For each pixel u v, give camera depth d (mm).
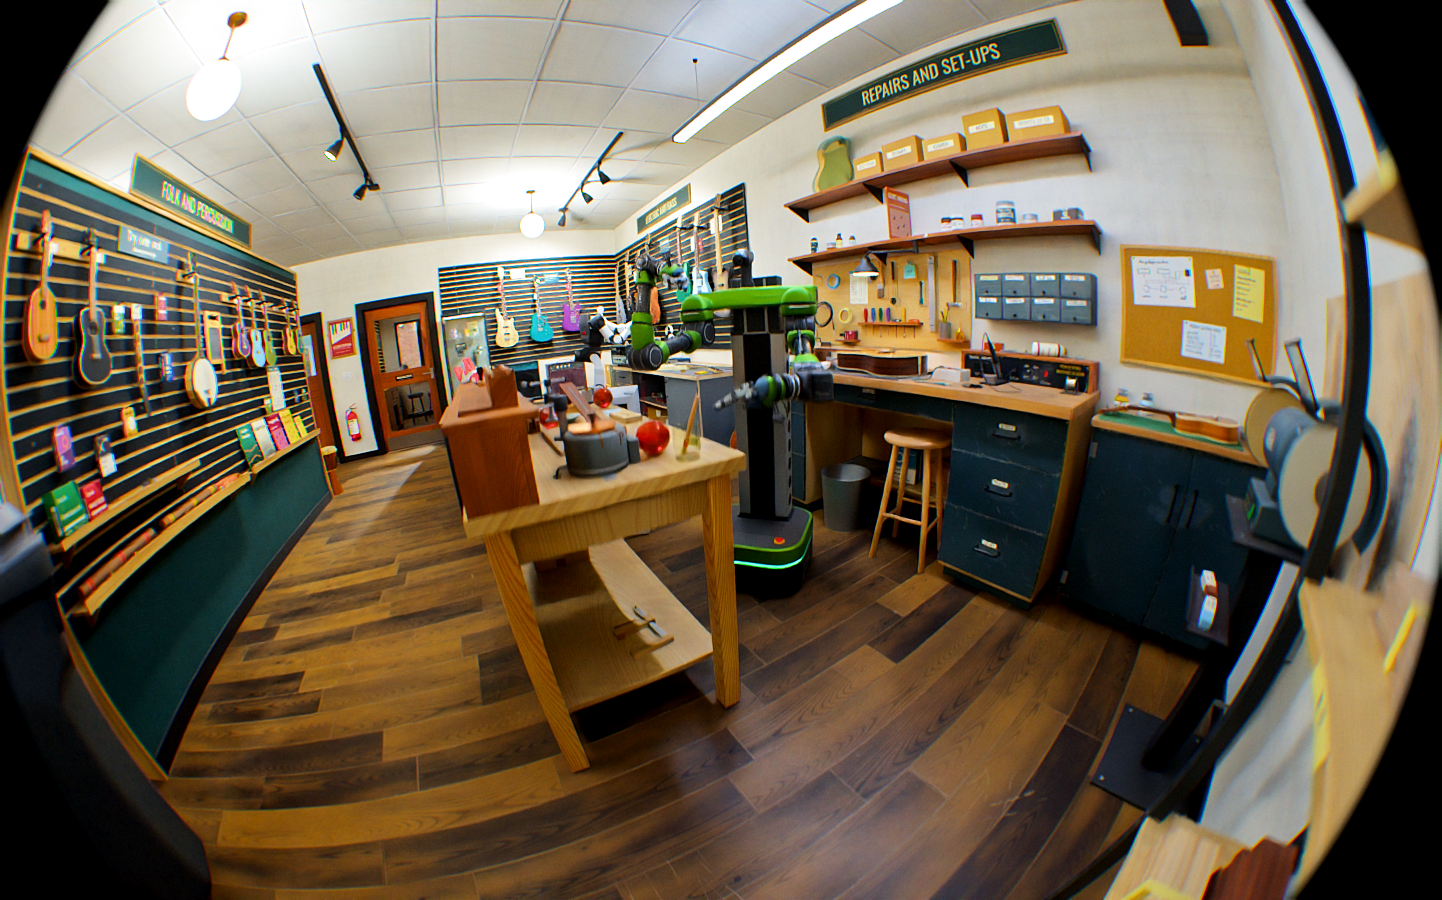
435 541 2534
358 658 1386
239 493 1722
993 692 1127
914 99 1829
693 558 2262
